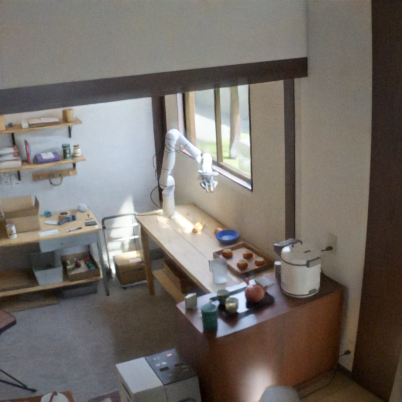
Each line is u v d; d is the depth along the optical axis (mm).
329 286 2466
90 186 4300
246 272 2909
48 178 4071
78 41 2033
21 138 3944
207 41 2349
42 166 3841
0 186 3861
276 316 2219
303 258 2350
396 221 2147
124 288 4072
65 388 2627
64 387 2636
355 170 2397
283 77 2587
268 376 2262
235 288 2504
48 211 4017
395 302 2154
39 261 4000
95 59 2079
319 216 2677
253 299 2326
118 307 3770
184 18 2278
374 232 2280
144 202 4589
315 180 2687
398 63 2084
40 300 3728
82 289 3916
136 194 4540
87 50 2057
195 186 4118
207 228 3661
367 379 2328
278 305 2315
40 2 1932
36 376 2705
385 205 2207
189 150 3738
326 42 2512
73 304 3759
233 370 2136
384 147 2196
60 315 3564
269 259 3062
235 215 3545
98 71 2090
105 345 3207
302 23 2628
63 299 3825
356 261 2421
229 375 2127
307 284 2360
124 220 4494
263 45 2512
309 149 2714
